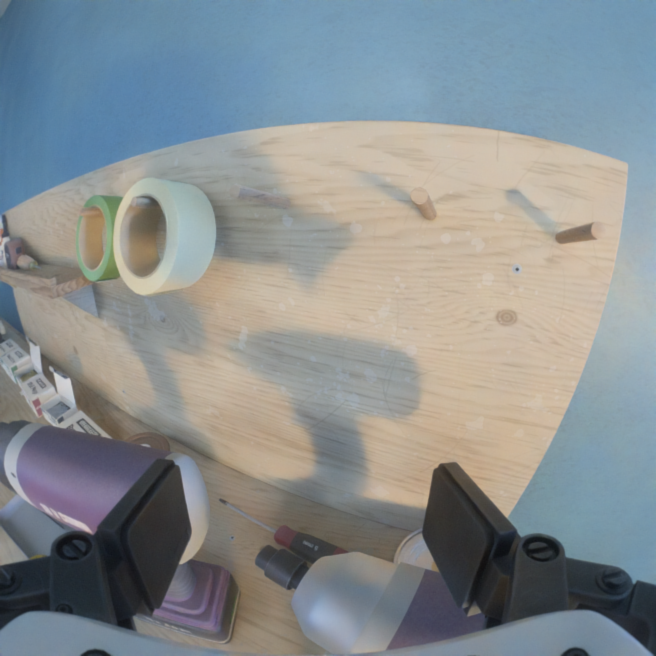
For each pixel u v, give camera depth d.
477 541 0.062
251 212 0.275
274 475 0.416
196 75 0.308
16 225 0.521
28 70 0.423
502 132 0.178
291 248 0.275
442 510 0.085
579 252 0.188
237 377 0.364
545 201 0.185
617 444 0.293
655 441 0.267
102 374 0.525
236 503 0.395
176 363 0.402
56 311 0.534
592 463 0.316
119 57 0.327
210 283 0.325
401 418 0.301
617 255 0.230
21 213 0.487
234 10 0.252
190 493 0.145
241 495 0.409
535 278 0.209
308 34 0.248
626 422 0.280
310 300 0.288
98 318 0.452
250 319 0.322
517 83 0.206
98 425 0.494
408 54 0.230
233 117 0.319
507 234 0.206
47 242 0.459
